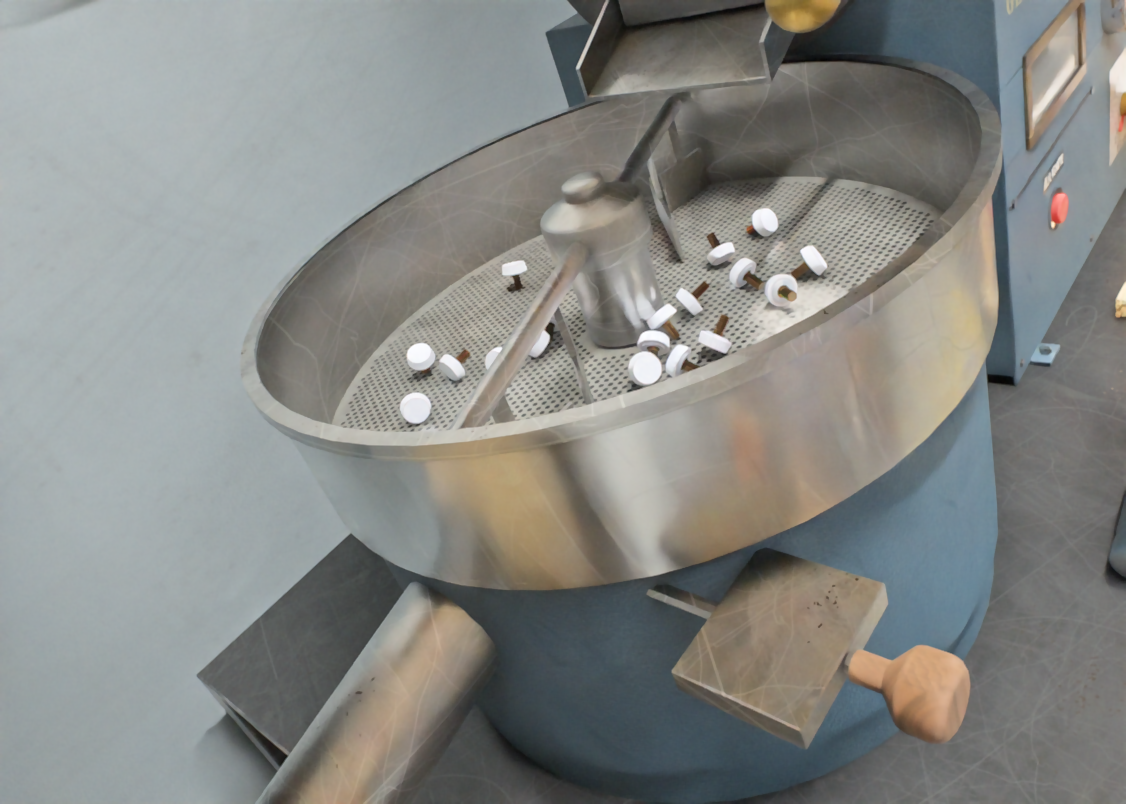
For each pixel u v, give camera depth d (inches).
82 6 23.47
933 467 15.41
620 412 11.84
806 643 12.41
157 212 25.65
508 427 12.33
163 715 28.01
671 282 21.48
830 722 16.79
